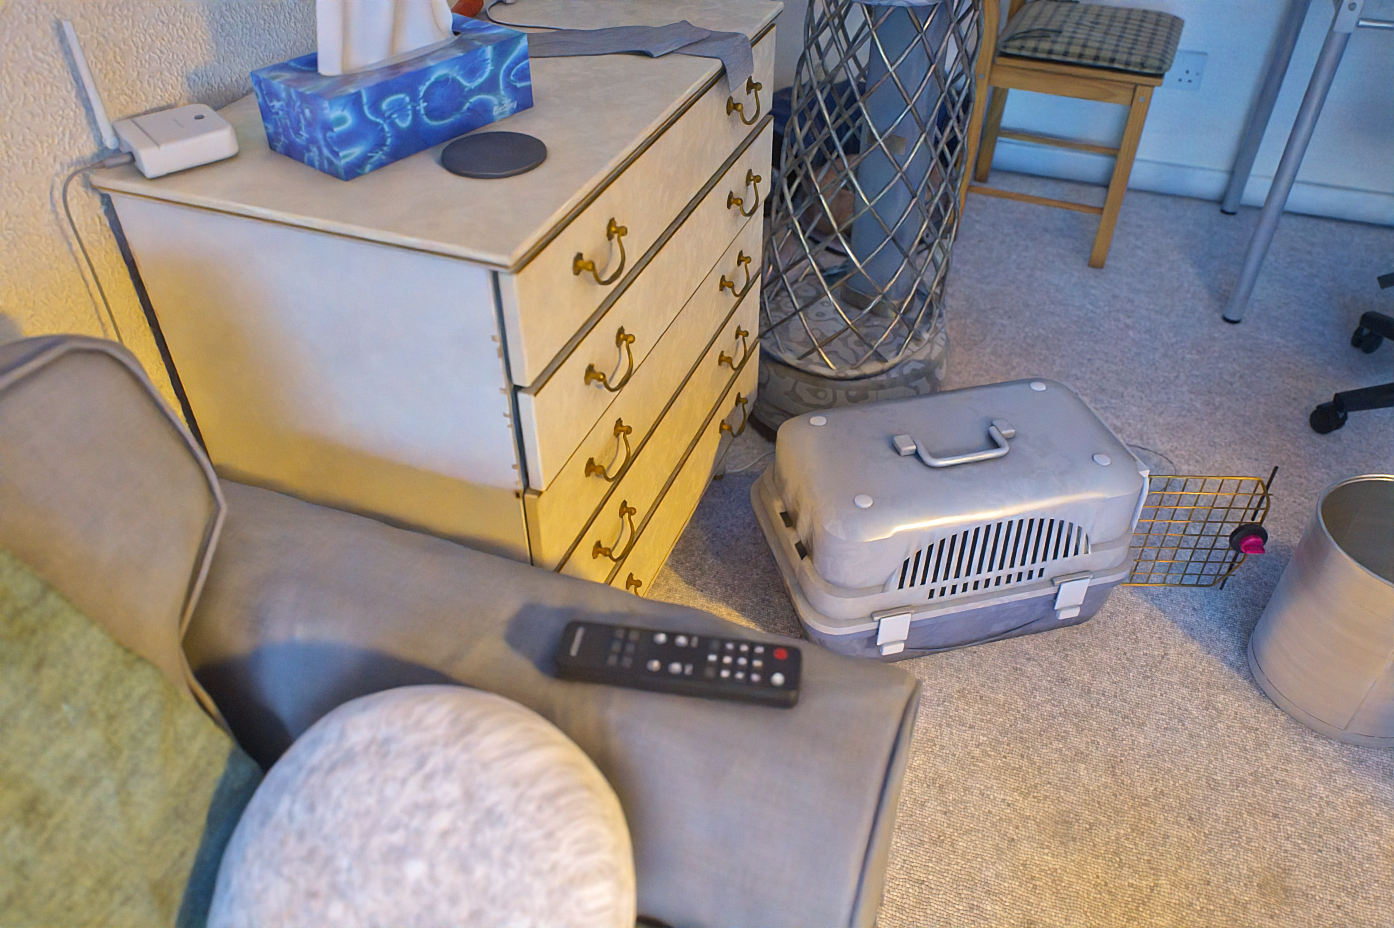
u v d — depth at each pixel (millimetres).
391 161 987
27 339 732
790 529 1501
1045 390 1572
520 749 673
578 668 758
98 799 660
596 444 1149
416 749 677
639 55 1225
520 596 839
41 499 685
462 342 941
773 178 2632
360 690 798
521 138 1019
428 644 803
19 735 629
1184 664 1545
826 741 733
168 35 1050
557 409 1009
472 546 1118
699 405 1487
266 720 827
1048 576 1469
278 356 1045
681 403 1405
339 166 950
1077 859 1306
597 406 1103
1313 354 2182
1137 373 2130
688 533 1767
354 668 803
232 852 696
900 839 1328
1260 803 1366
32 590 649
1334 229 2618
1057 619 1555
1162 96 2657
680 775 728
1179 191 2766
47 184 963
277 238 947
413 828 652
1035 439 1480
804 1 2835
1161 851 1314
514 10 1363
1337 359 2168
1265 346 2206
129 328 1087
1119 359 2170
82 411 721
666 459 1399
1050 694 1504
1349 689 1385
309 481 1155
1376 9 2388
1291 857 1307
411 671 793
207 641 839
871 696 761
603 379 1055
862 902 692
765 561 1714
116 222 1042
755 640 814
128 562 725
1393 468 1894
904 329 1924
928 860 1305
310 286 969
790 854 704
